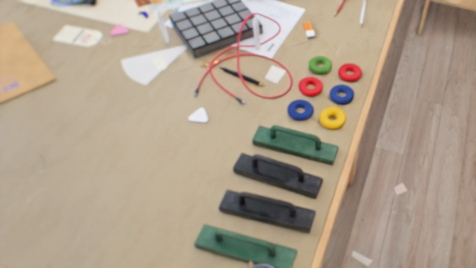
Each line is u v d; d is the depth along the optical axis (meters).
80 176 1.012
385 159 2.207
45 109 1.116
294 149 1.086
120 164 1.041
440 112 2.431
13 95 1.128
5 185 0.982
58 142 1.061
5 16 1.303
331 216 1.010
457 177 2.183
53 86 1.162
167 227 0.958
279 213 0.979
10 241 0.909
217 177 1.044
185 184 1.025
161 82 1.205
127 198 0.990
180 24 1.299
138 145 1.077
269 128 1.118
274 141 1.095
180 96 1.182
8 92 1.132
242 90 1.215
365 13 1.468
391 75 2.570
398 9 1.497
